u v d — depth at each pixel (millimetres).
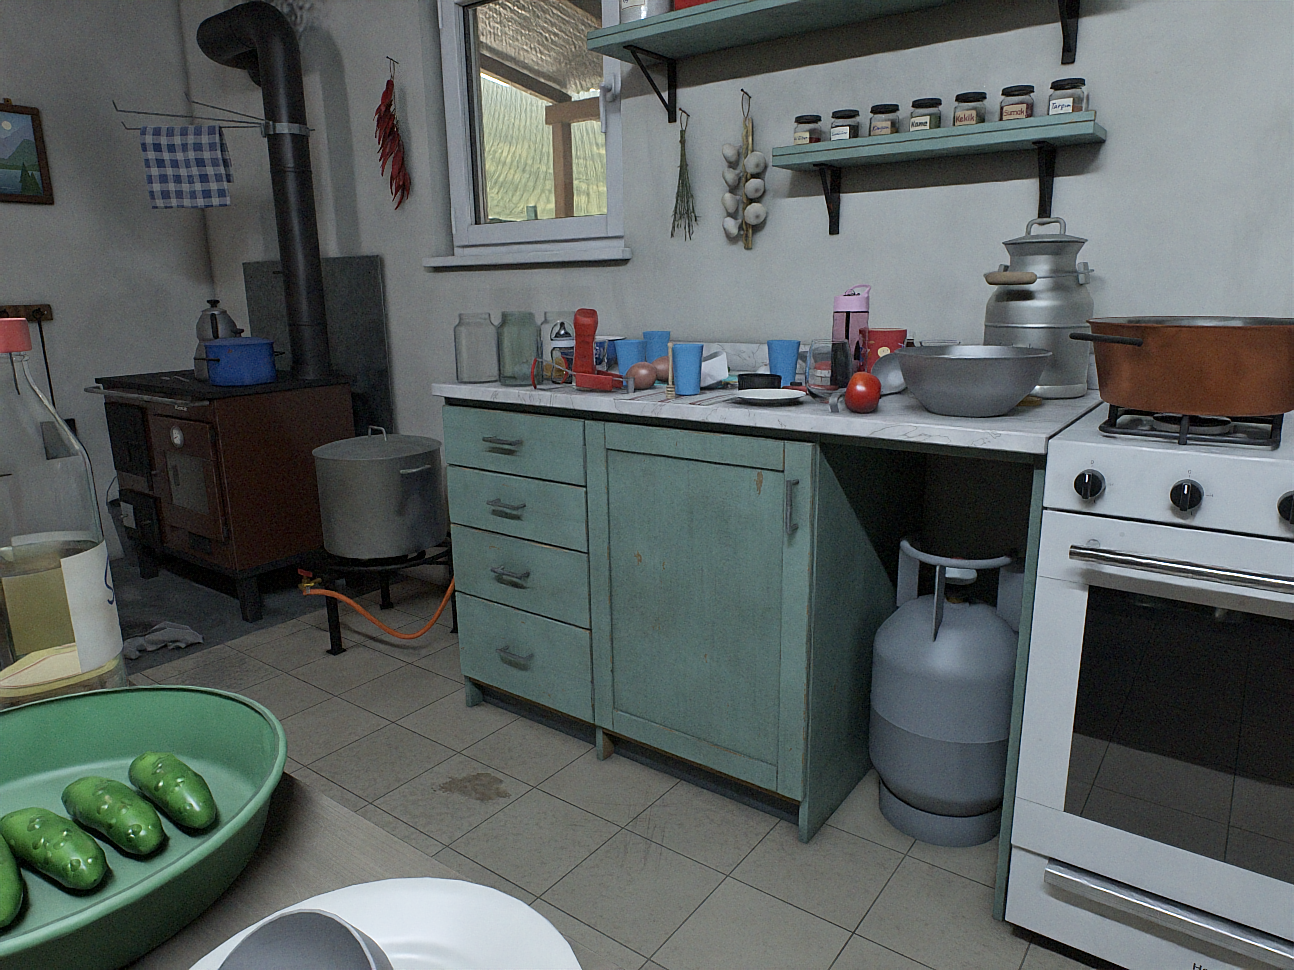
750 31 1920
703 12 1851
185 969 363
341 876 420
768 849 1662
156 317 3555
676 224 2252
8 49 3035
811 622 1570
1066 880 1288
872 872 1592
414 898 378
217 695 519
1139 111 1595
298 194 2816
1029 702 1293
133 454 3014
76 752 516
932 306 1896
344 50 2907
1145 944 1269
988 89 1742
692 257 2242
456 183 2784
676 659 1771
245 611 2830
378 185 2938
